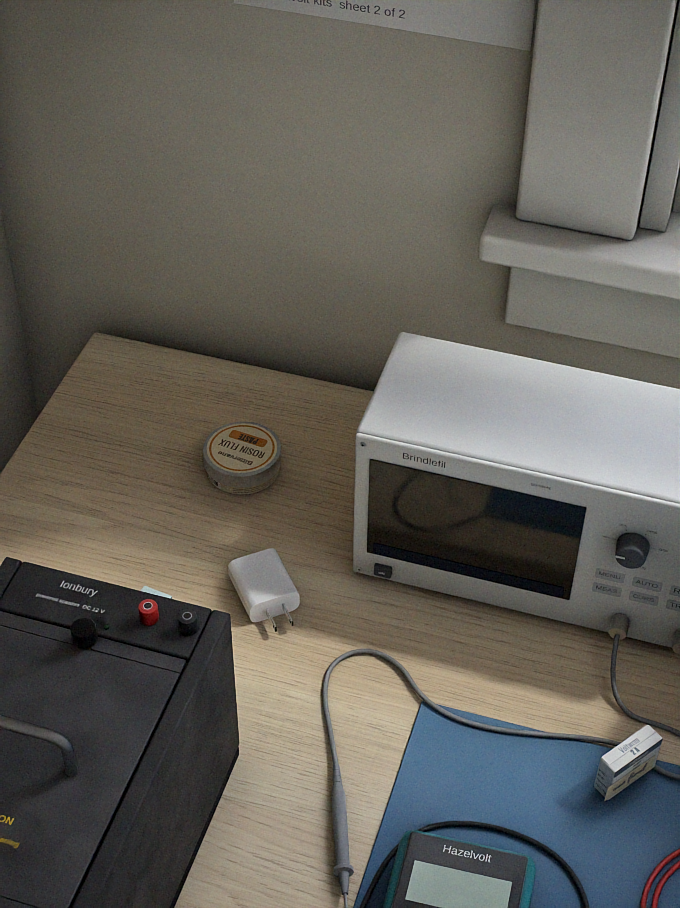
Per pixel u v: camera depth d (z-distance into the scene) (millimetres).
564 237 1068
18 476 1173
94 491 1162
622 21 949
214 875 925
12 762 809
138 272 1255
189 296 1256
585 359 1174
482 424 1003
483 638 1062
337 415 1226
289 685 1031
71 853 769
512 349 1189
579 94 995
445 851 896
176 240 1218
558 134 1021
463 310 1177
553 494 978
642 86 976
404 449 991
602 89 987
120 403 1234
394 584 1097
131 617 881
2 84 1160
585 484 965
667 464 977
